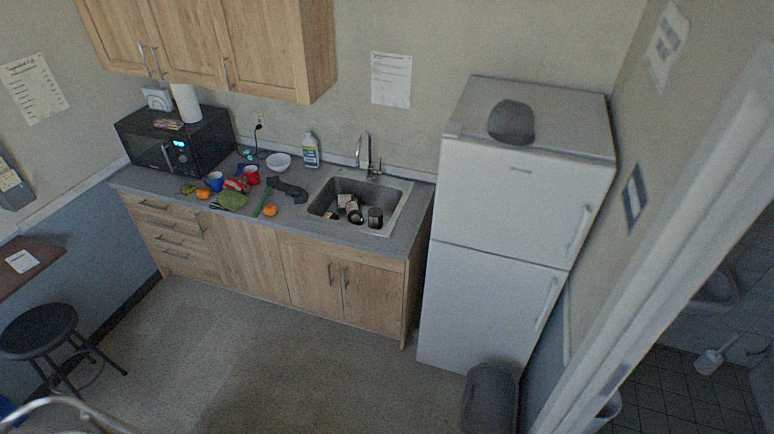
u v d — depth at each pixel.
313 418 2.264
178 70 2.061
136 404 2.301
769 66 0.693
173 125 2.246
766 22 0.751
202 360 2.511
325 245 2.174
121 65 2.158
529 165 1.437
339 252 2.174
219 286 2.939
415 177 2.421
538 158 1.410
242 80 1.983
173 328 2.677
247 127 2.599
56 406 2.283
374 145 2.383
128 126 2.283
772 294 2.189
